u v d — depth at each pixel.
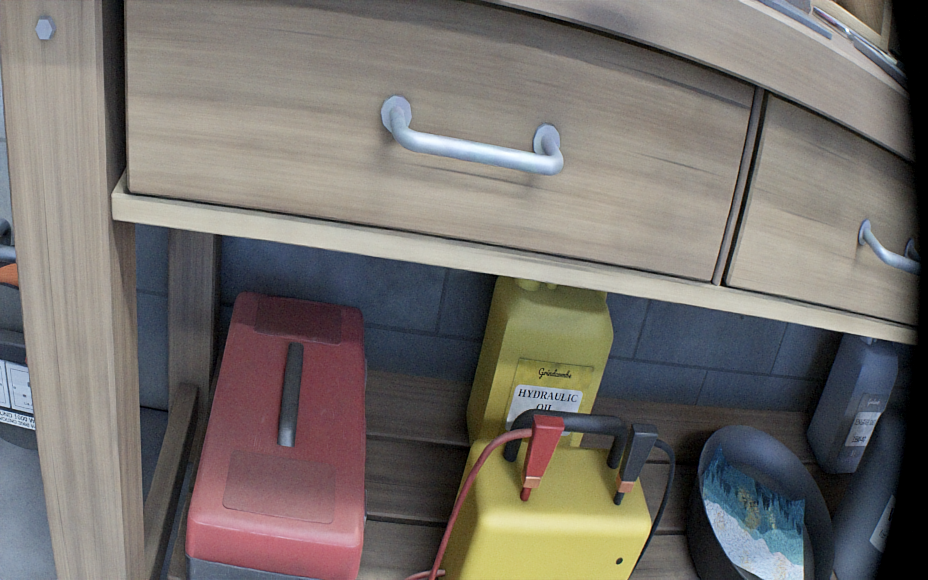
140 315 1.349
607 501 0.699
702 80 0.366
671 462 0.652
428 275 1.186
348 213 0.472
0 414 1.206
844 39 0.376
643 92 0.384
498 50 0.403
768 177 0.372
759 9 0.303
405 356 1.260
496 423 1.002
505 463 0.764
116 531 0.641
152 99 0.470
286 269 1.242
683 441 1.031
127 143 0.488
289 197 0.477
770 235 0.388
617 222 0.425
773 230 0.385
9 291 1.130
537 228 0.443
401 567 0.905
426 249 0.473
